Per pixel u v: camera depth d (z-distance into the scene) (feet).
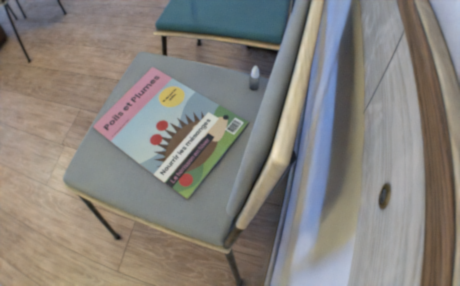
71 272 2.941
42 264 2.945
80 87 4.357
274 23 2.789
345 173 1.097
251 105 2.274
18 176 3.538
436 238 0.285
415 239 0.363
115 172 1.979
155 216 1.836
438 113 0.356
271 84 0.833
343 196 1.044
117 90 2.349
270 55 4.684
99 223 3.283
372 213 0.576
